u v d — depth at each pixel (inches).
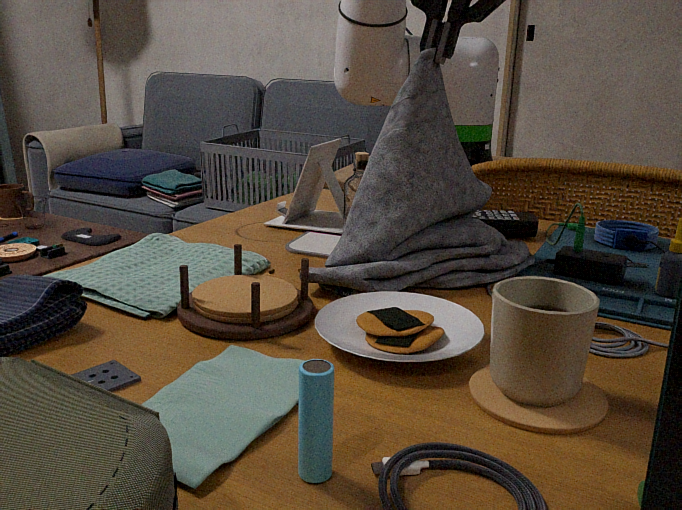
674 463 10.37
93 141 104.39
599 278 25.40
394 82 46.93
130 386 17.35
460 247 25.58
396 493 12.99
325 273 23.22
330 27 103.29
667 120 85.72
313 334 20.67
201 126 104.08
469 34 93.18
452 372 18.48
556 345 15.59
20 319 19.09
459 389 17.58
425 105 24.58
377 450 14.87
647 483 10.52
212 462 13.93
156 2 118.57
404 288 23.88
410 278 23.89
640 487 13.04
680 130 85.30
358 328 20.64
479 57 46.95
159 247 27.41
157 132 108.77
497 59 47.94
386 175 24.50
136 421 10.80
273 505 13.04
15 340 18.79
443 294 24.23
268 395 16.71
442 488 13.65
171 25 118.29
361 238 24.23
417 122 24.48
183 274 21.07
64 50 121.14
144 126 111.66
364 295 22.30
